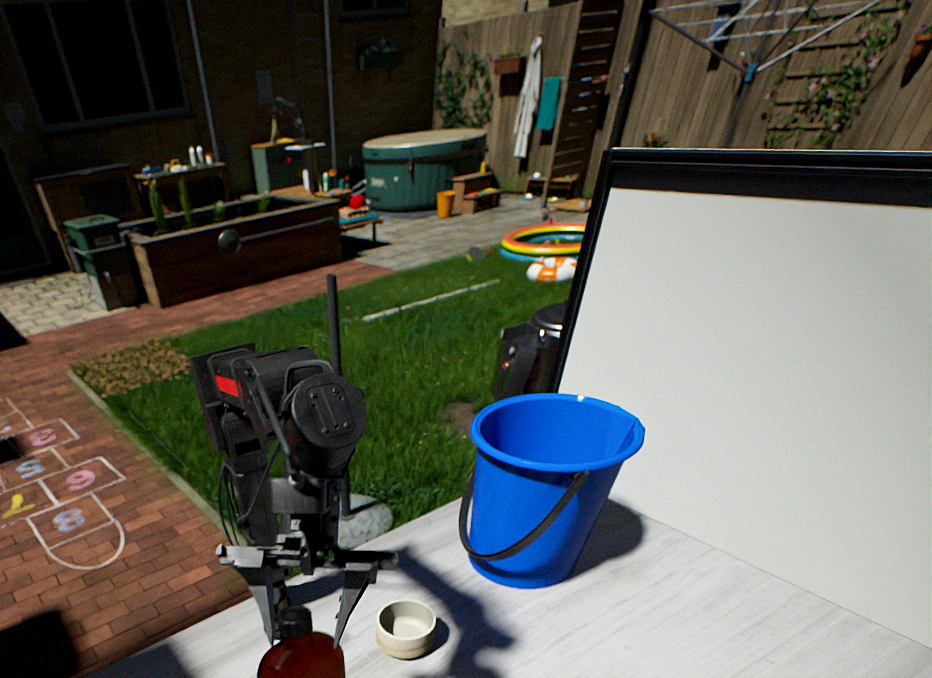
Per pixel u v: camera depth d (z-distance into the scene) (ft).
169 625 7.036
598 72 20.999
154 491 9.507
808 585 2.955
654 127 20.935
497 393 7.361
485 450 2.641
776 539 2.978
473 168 24.790
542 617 3.009
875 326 2.266
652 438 3.284
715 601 2.981
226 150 24.241
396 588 3.283
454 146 23.559
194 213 19.681
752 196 2.389
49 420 12.083
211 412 2.147
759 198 2.373
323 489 1.250
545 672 2.741
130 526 8.767
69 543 8.579
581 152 22.822
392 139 25.512
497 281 15.957
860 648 2.676
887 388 2.325
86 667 6.649
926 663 2.582
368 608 3.181
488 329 13.394
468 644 2.917
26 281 22.259
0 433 11.815
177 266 17.151
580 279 3.126
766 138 18.479
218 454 9.839
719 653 2.730
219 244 17.428
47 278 22.516
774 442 2.766
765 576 3.082
